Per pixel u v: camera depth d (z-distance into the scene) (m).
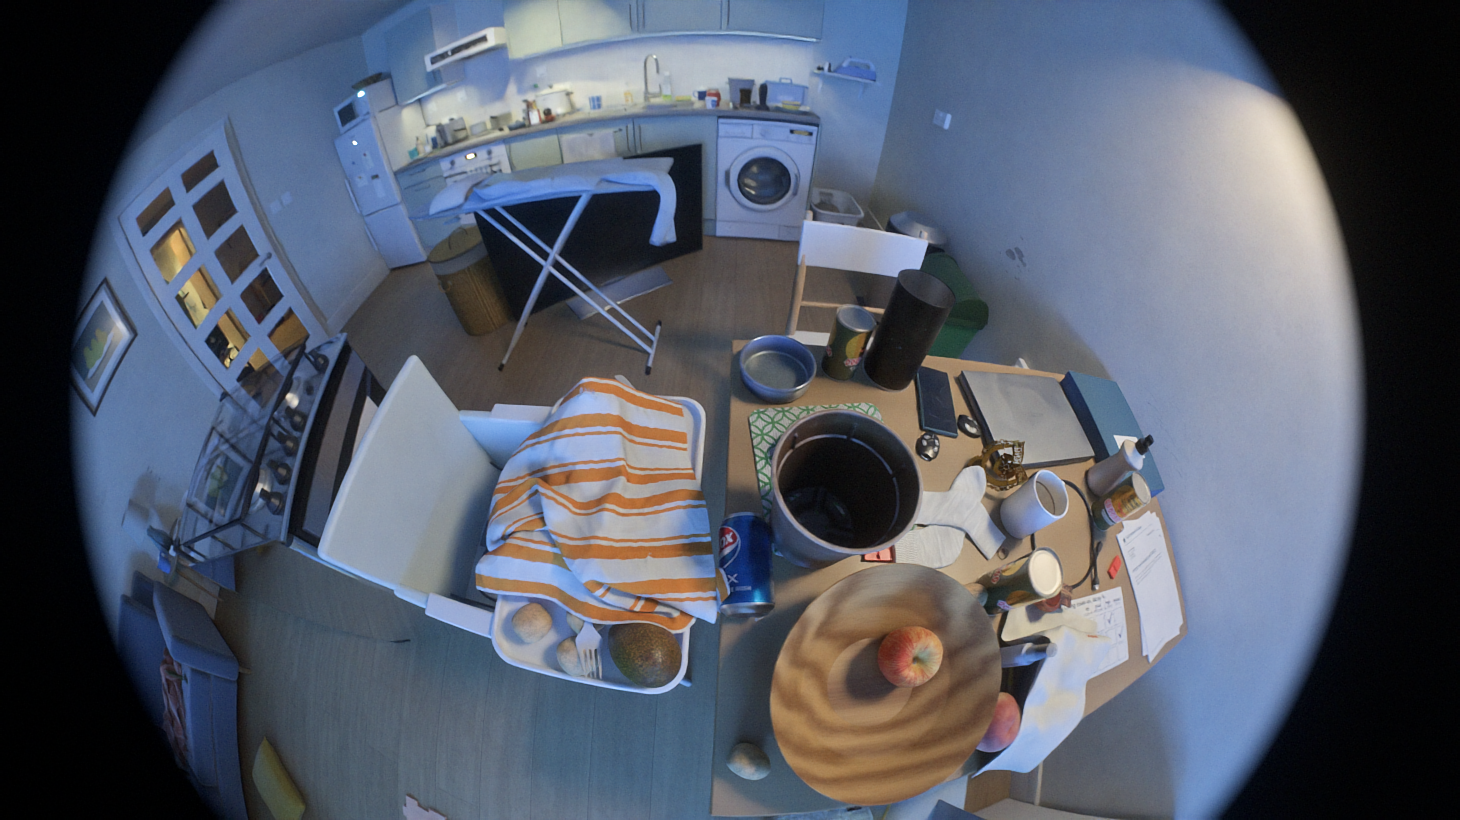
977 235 1.281
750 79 1.727
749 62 1.759
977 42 0.834
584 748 0.745
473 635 0.920
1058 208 0.770
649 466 0.489
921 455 0.538
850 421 0.399
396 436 0.410
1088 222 0.653
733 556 0.393
